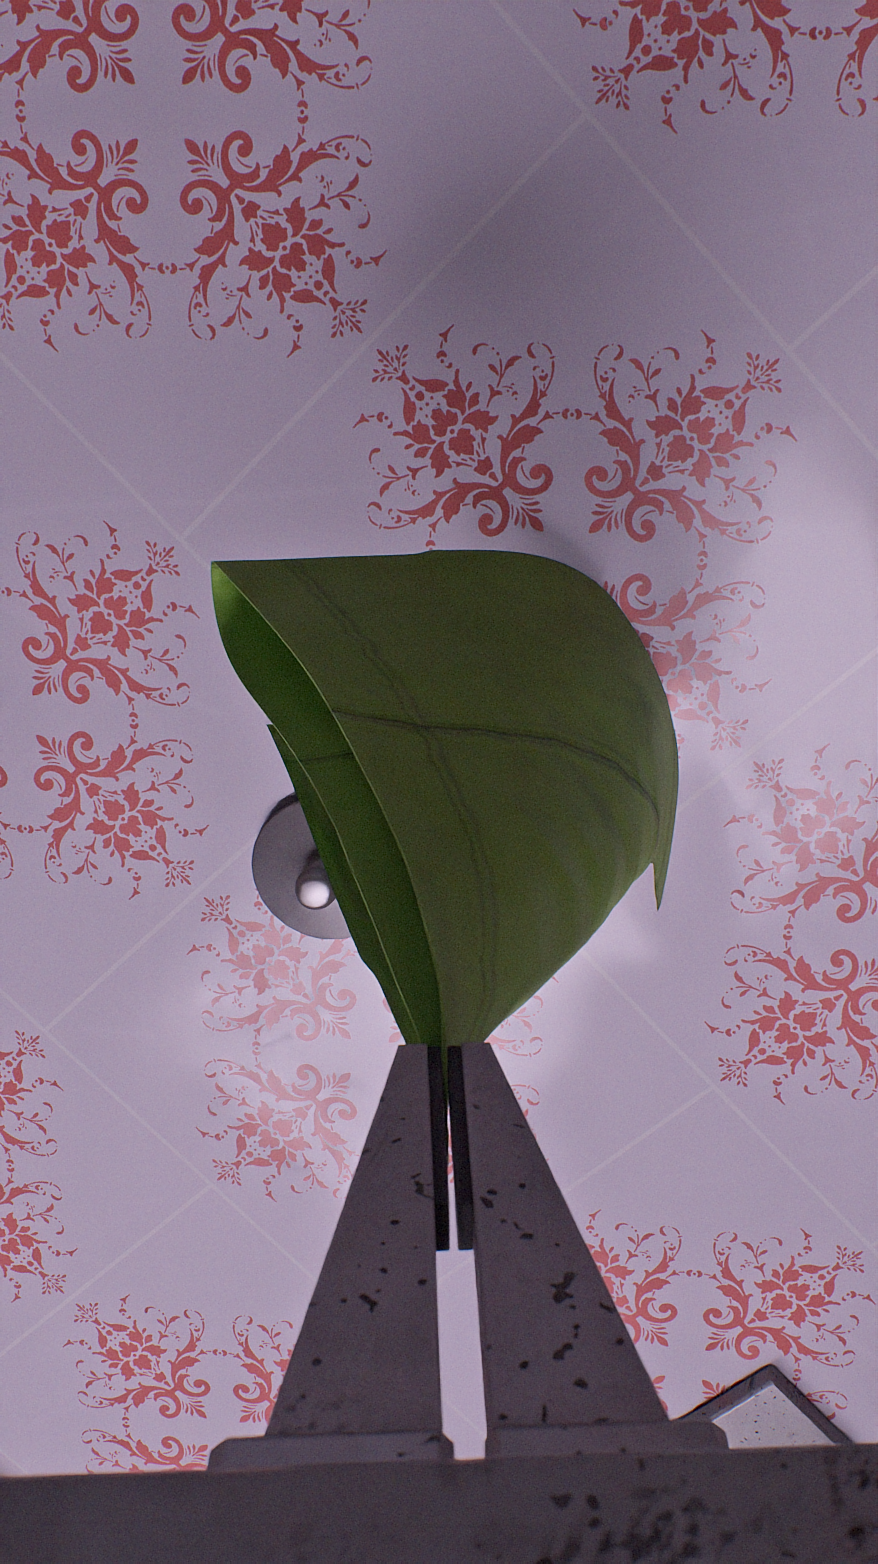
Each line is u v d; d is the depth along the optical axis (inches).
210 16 16.24
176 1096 21.62
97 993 21.15
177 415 17.92
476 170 16.45
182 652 19.04
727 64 15.73
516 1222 6.23
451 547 18.06
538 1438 5.08
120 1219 22.61
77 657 19.27
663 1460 4.20
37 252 17.43
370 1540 3.97
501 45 15.95
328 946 20.35
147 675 19.23
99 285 17.47
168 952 20.73
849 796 18.54
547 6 15.75
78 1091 21.83
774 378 16.83
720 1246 21.30
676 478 17.39
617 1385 5.38
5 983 21.30
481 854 9.60
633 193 16.32
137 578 18.75
